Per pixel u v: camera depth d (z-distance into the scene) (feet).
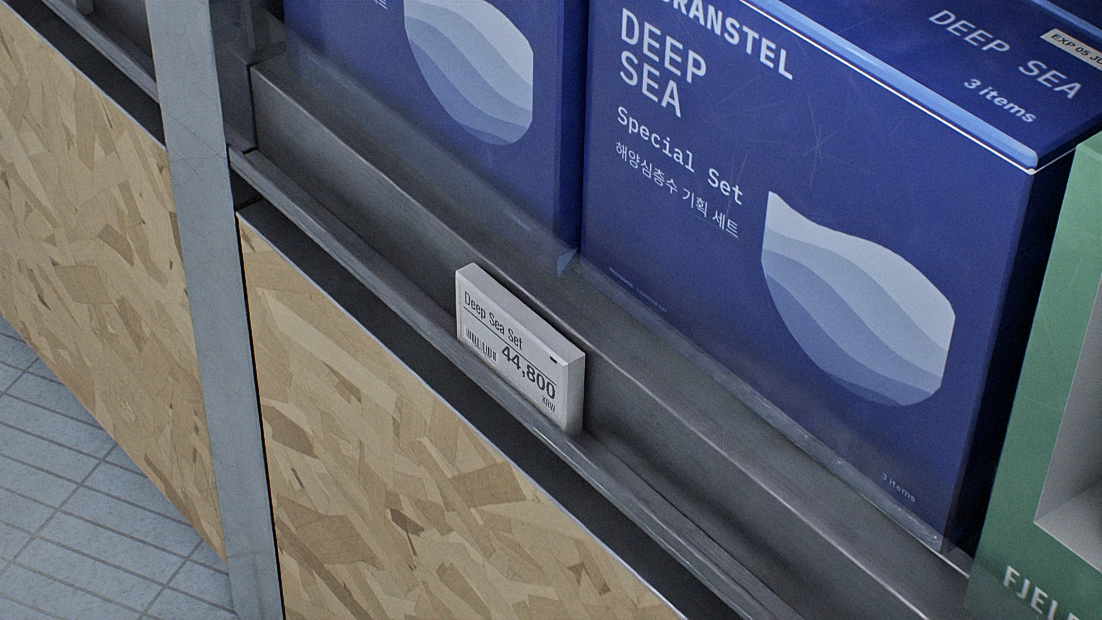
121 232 3.398
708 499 2.277
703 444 2.233
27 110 3.528
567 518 2.480
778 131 1.994
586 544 2.468
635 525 2.450
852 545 2.103
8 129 3.668
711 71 2.040
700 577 2.268
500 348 2.458
